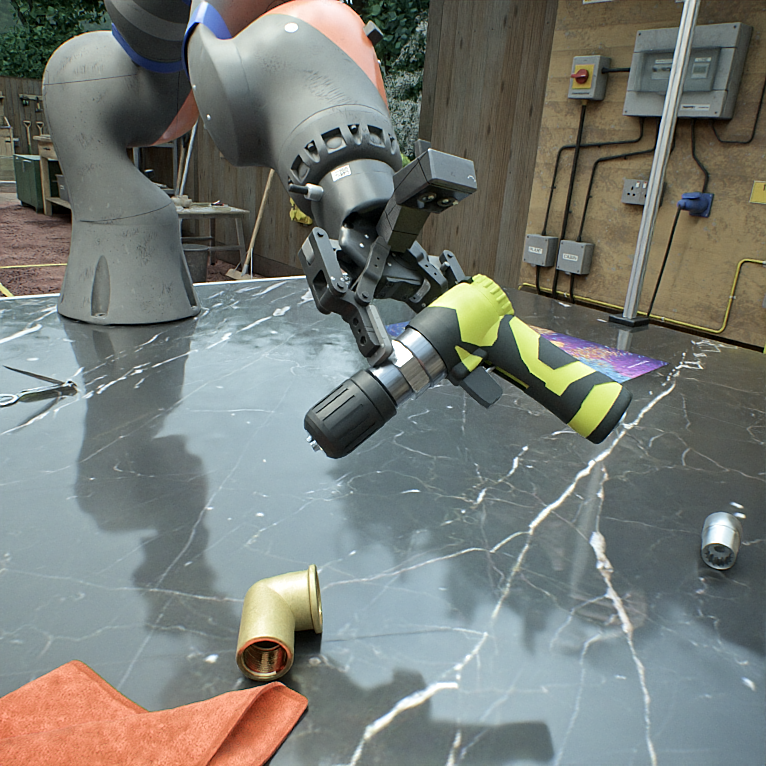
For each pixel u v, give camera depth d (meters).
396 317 1.298
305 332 1.149
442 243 3.526
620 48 2.524
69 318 1.123
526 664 0.437
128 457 0.668
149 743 0.343
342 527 0.576
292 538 0.555
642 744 0.384
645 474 0.720
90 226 1.087
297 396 0.861
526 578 0.526
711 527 0.572
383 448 0.733
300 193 0.512
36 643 0.423
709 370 1.113
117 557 0.513
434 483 0.665
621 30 2.510
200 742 0.345
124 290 1.101
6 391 0.805
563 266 2.790
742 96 2.226
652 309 2.588
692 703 0.416
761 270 2.264
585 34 2.625
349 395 0.442
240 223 5.263
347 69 0.542
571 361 0.458
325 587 0.497
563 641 0.461
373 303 1.398
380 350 0.449
